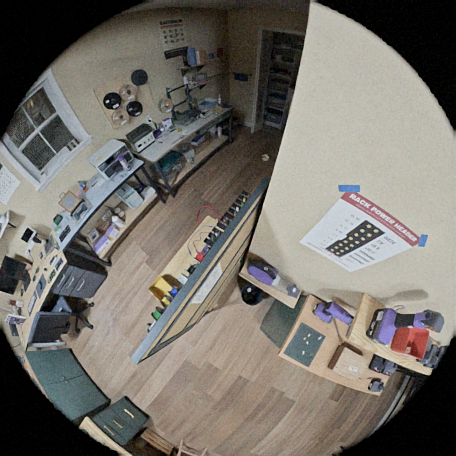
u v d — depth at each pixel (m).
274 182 0.353
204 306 0.700
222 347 1.379
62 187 1.166
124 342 1.362
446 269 0.153
